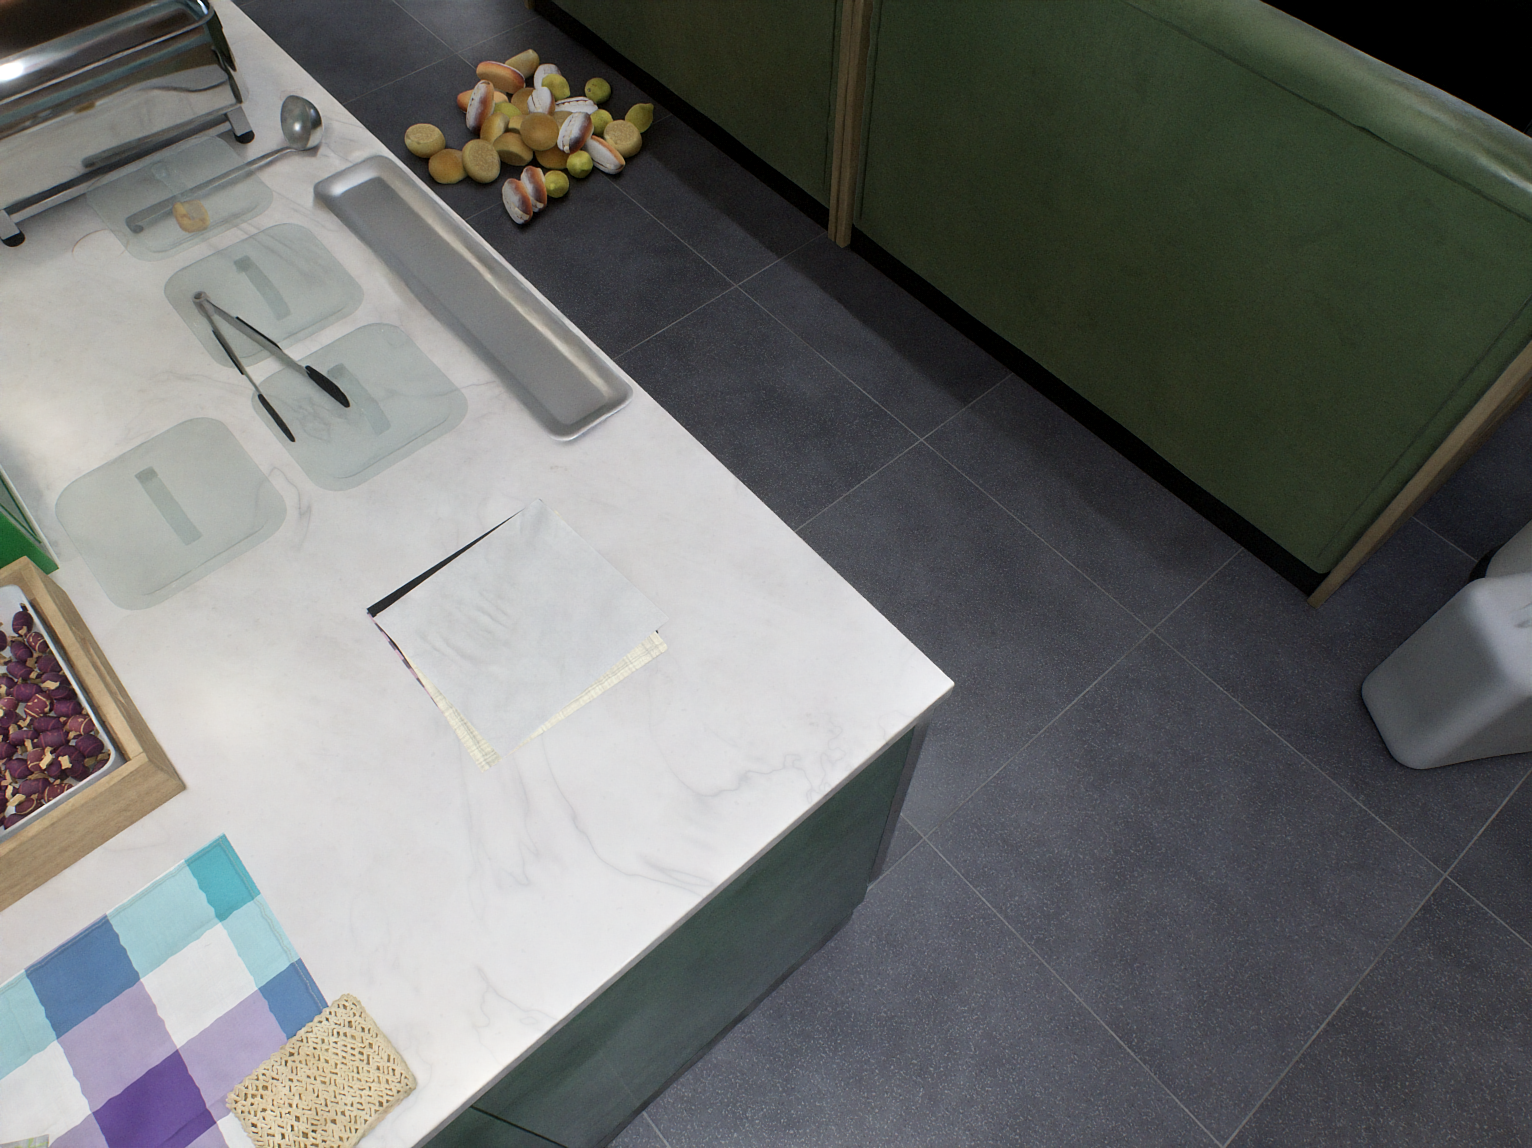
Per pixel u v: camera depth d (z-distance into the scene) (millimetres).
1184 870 1731
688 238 2528
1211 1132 1530
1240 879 1723
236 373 1204
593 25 2817
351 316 1253
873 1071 1571
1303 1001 1625
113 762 888
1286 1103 1550
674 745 967
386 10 3030
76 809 865
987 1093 1556
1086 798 1795
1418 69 2232
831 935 1650
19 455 1141
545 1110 1067
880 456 2182
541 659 1008
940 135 2056
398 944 873
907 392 2274
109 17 1214
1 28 1195
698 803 938
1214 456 1974
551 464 1137
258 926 880
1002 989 1632
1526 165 1324
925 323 2382
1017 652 1942
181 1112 807
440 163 2594
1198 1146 1520
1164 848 1750
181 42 1270
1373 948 1667
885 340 2354
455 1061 827
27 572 983
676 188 2624
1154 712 1879
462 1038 836
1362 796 1798
